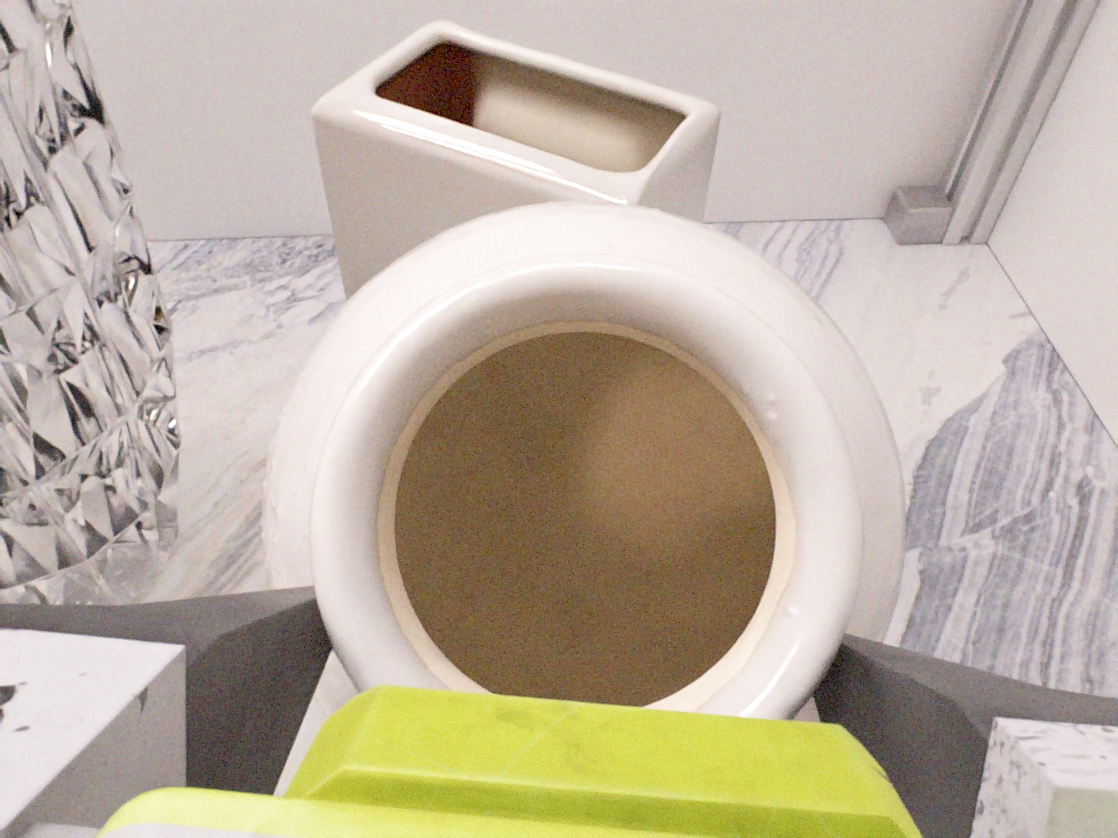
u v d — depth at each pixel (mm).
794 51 493
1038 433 465
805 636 121
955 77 513
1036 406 478
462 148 242
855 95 516
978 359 501
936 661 116
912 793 98
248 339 495
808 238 569
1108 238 459
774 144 537
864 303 529
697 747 51
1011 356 503
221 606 110
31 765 63
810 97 515
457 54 296
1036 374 494
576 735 51
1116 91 447
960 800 87
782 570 131
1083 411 476
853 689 120
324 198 537
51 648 80
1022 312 528
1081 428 468
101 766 69
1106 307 463
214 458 439
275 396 467
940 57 503
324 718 355
